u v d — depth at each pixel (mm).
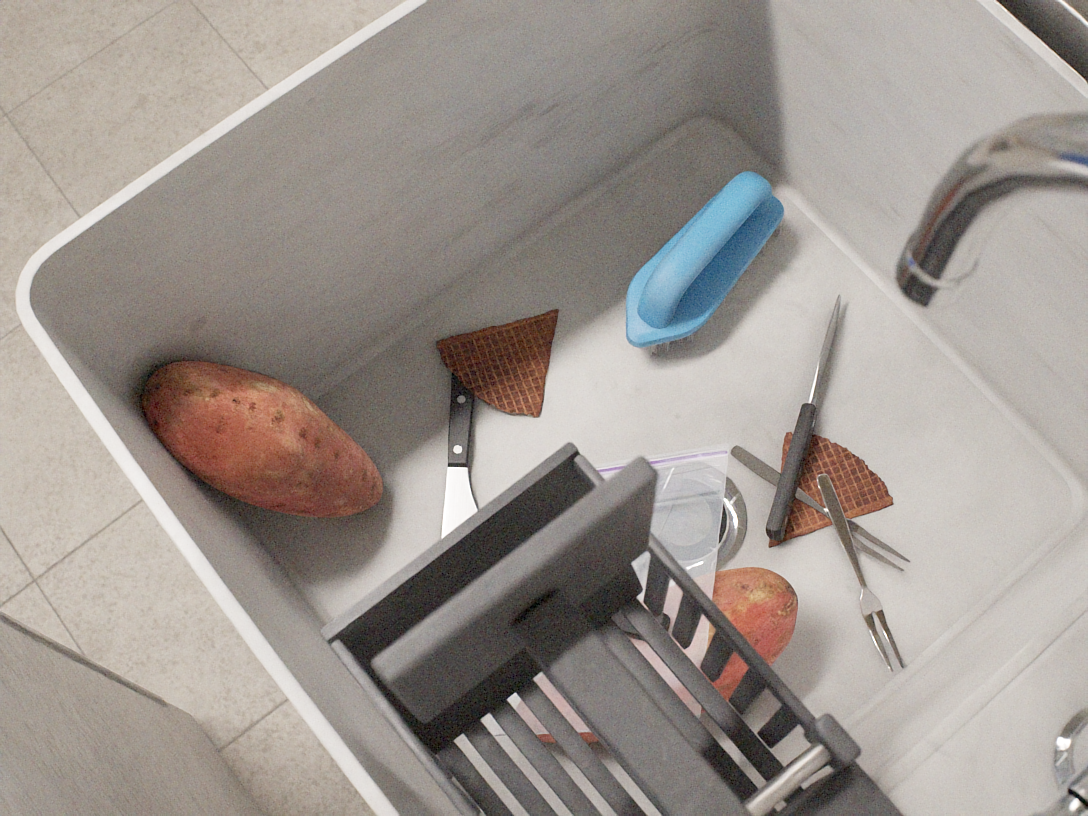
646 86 991
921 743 598
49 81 1800
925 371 997
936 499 961
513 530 652
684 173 1062
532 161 966
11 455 1601
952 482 965
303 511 903
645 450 980
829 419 985
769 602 852
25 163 1752
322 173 813
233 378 846
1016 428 978
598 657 515
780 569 946
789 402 991
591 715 508
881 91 879
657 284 949
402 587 629
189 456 829
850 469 969
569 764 901
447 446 985
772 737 680
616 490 497
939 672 803
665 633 731
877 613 930
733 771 703
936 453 973
